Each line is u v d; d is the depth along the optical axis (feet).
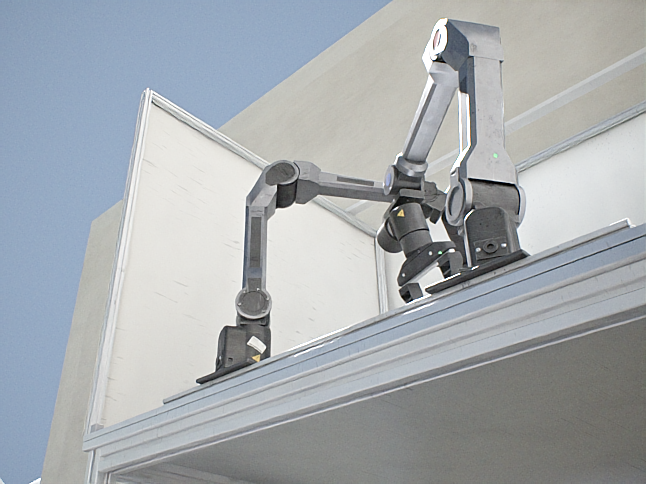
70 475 11.414
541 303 2.231
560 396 3.096
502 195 2.718
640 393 3.036
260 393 3.133
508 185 2.831
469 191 2.690
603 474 4.334
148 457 3.675
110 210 14.621
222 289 5.597
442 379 2.552
